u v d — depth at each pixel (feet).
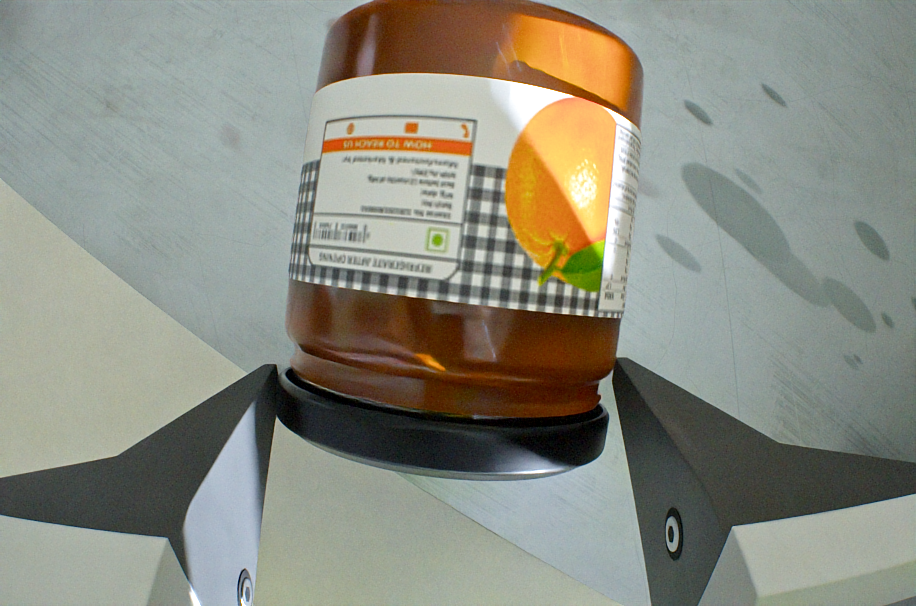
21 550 0.222
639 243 0.561
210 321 0.537
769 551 0.231
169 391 0.536
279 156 0.535
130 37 0.517
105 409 0.532
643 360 0.566
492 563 0.565
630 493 0.572
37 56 0.510
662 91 0.556
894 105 0.576
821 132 0.570
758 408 0.578
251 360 0.541
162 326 0.533
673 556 0.309
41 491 0.263
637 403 0.387
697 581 0.276
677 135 0.559
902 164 0.580
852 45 0.569
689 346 0.569
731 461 0.297
